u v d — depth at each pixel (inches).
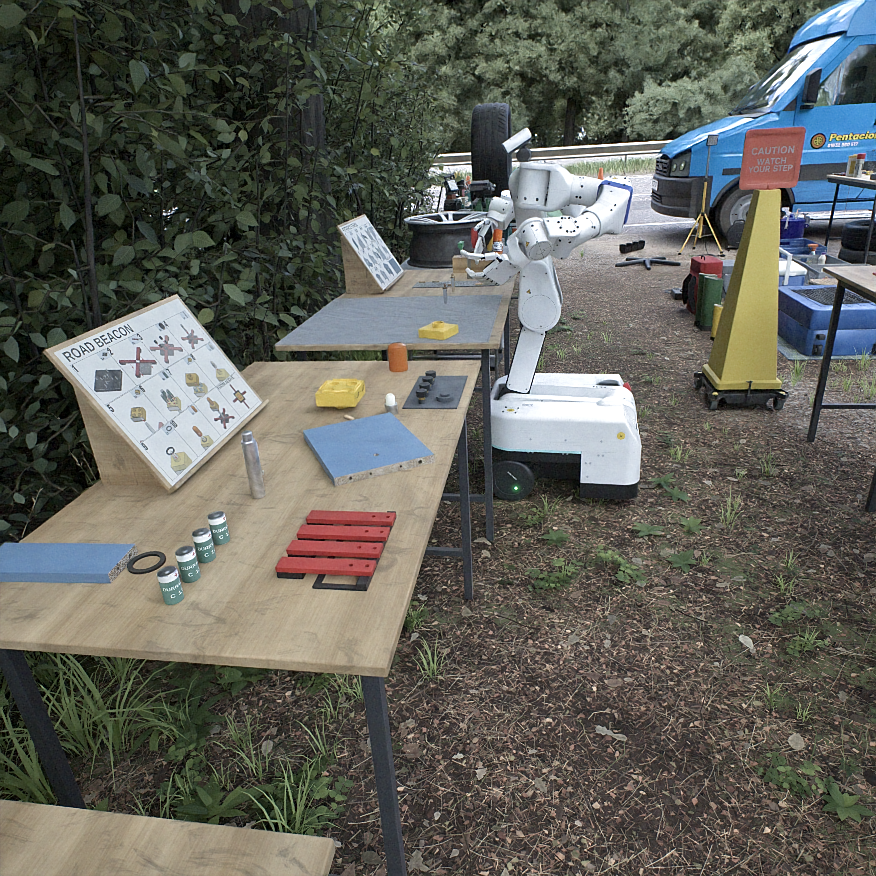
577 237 74.70
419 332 82.42
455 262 121.20
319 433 54.87
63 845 23.67
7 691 67.62
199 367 56.77
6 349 66.70
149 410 49.17
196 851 23.18
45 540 43.05
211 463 52.40
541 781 58.46
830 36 289.30
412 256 145.92
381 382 68.01
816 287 174.46
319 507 44.98
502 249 153.71
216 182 92.36
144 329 53.15
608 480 97.91
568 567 84.91
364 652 31.83
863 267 106.19
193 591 37.08
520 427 97.37
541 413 97.02
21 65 119.20
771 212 119.40
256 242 115.56
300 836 23.47
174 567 35.98
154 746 64.28
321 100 162.57
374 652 31.79
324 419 59.58
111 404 46.31
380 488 46.97
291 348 82.95
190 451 50.73
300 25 148.21
